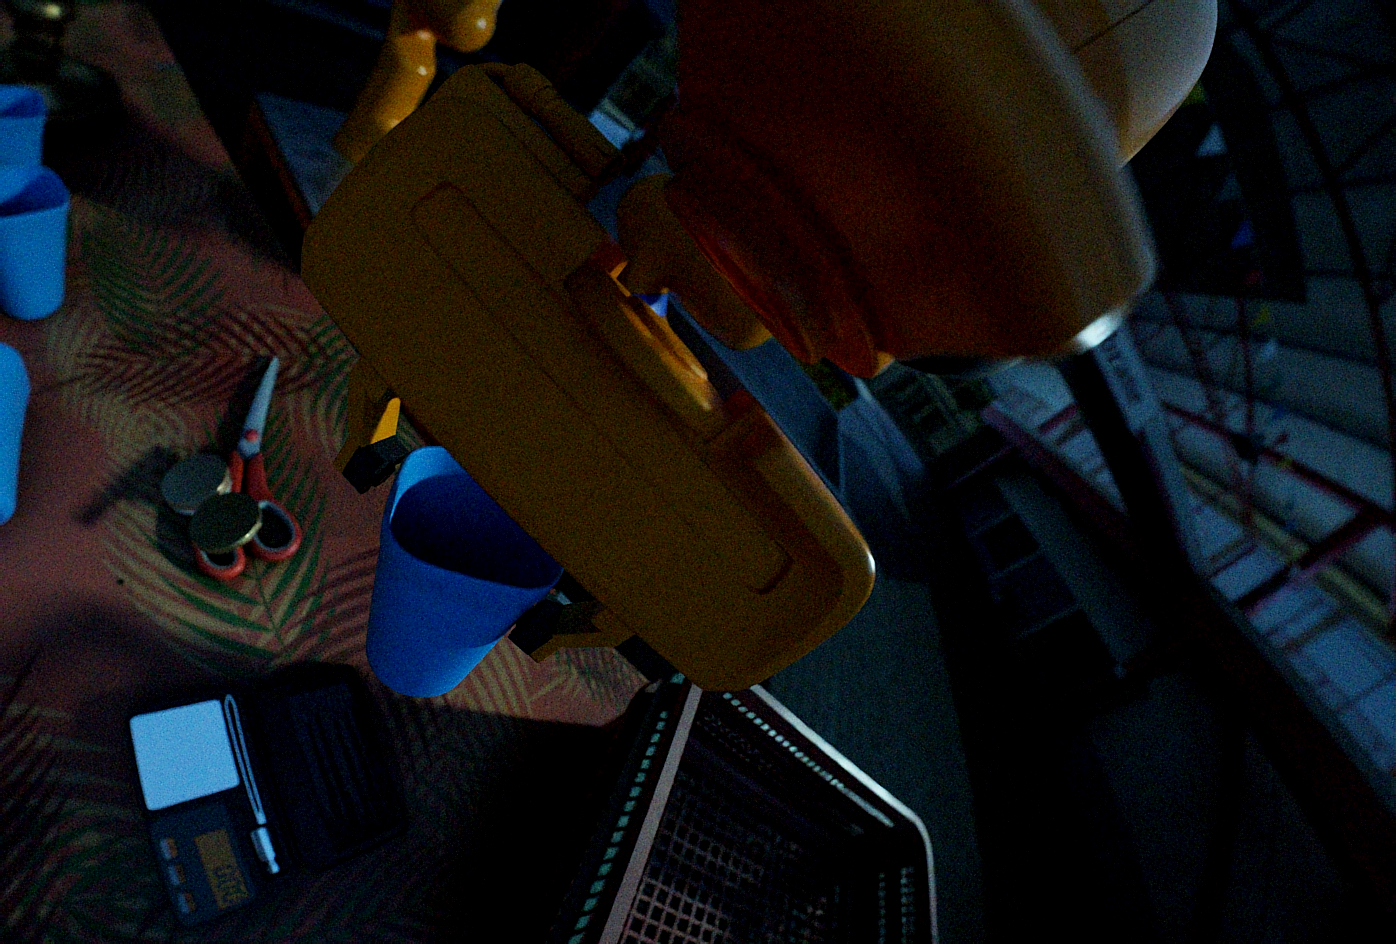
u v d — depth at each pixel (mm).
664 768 214
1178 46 50
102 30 205
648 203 442
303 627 230
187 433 219
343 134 586
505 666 327
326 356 347
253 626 205
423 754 242
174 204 263
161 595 167
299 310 343
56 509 131
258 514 210
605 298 88
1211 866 3030
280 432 281
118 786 103
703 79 53
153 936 76
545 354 104
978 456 17316
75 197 176
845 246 67
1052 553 11624
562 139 96
